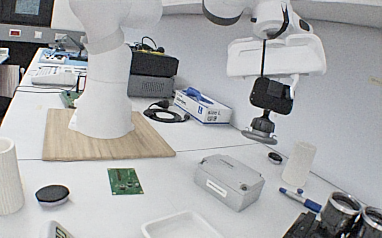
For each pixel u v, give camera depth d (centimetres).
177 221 35.3
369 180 48.5
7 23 230.1
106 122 57.3
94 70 54.2
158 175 48.9
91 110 56.3
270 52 44.8
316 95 62.7
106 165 48.1
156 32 152.8
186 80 120.7
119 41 52.7
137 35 182.8
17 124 55.1
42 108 69.8
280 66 43.0
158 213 37.4
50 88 92.6
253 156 67.7
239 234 35.6
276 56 43.8
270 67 44.0
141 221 34.7
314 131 63.0
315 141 62.6
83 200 36.0
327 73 59.7
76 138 54.2
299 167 53.2
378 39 47.0
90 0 44.8
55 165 43.2
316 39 39.5
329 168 58.3
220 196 43.8
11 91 251.8
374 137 48.3
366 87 50.3
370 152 48.9
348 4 39.1
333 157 57.6
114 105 57.6
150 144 60.2
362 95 51.2
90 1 44.9
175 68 112.4
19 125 54.9
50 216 30.4
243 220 39.3
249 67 46.3
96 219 32.7
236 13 51.2
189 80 118.4
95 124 56.6
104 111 56.6
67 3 260.5
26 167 39.7
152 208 38.3
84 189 38.8
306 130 65.3
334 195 25.9
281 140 72.8
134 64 101.2
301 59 41.1
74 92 86.9
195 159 59.4
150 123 77.8
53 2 251.4
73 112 69.9
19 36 237.0
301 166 53.0
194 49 115.2
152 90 108.6
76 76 124.3
